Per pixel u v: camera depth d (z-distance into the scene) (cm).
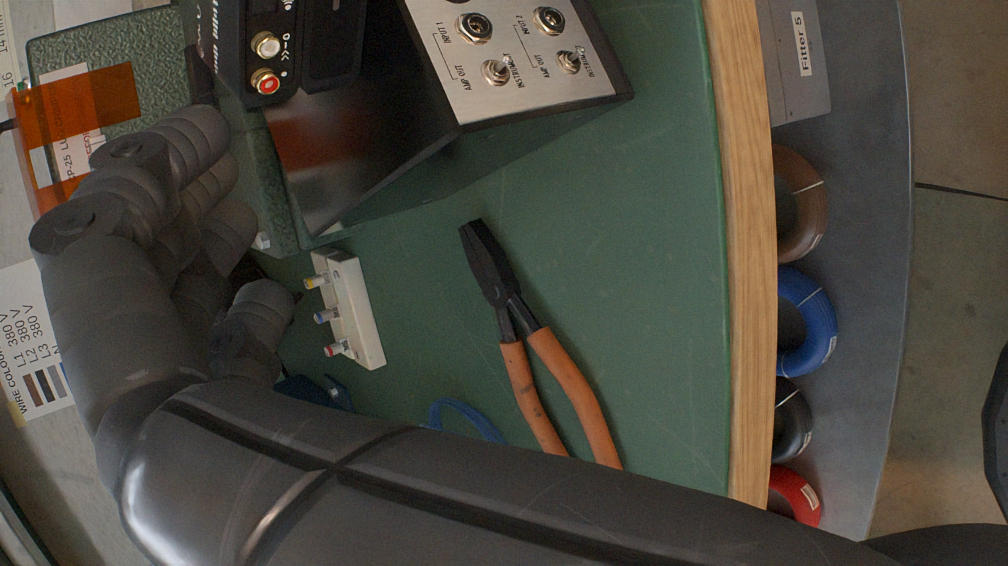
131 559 81.4
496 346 40.1
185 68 47.0
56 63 40.2
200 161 9.7
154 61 45.2
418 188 29.2
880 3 69.3
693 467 30.5
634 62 24.4
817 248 92.2
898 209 79.5
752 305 26.3
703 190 24.4
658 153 25.4
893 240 81.7
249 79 20.5
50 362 70.9
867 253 85.8
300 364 76.0
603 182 28.3
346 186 27.6
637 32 23.7
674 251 26.7
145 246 8.1
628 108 25.6
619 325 31.0
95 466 76.7
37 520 71.6
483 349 41.4
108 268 6.4
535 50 23.3
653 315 29.0
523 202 33.0
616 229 28.8
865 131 79.1
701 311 26.8
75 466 74.8
